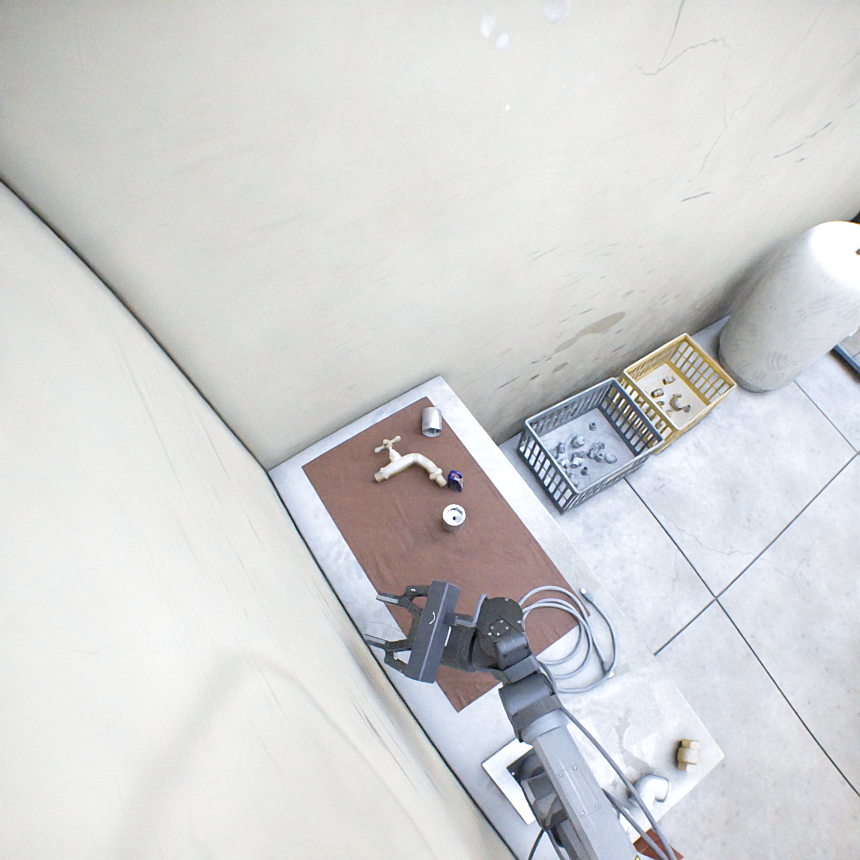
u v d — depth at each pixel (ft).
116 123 1.011
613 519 5.065
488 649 1.690
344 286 1.938
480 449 2.957
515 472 2.922
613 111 1.852
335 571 2.640
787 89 2.479
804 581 4.996
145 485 0.791
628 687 2.538
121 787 0.348
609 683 2.540
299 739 0.802
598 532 5.002
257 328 1.830
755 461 5.487
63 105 0.956
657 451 5.306
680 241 3.381
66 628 0.395
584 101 1.721
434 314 2.526
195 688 0.566
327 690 1.211
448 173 1.691
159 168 1.114
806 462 5.566
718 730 4.377
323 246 1.673
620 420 5.498
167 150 1.094
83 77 0.942
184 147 1.109
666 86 1.905
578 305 3.422
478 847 1.589
